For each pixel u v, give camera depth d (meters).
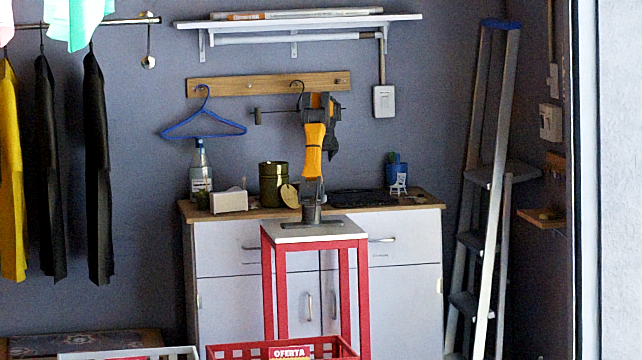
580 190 5.235
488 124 6.268
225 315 5.750
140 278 6.131
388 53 6.171
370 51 6.159
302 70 6.127
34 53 5.962
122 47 6.010
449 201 6.283
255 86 6.093
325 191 6.073
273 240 5.332
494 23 5.937
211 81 6.065
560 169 5.609
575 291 5.332
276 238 5.290
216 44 5.931
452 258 6.314
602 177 5.233
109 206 5.590
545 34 5.740
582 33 5.187
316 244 5.312
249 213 5.751
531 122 5.973
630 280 5.294
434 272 5.850
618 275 5.285
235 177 6.139
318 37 5.982
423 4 6.168
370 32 6.013
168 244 6.131
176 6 6.022
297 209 5.804
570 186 5.239
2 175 5.577
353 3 6.125
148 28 5.852
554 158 5.670
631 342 5.322
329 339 4.761
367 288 5.356
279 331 5.328
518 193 6.195
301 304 5.788
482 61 6.132
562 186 5.645
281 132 6.145
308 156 5.529
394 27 6.162
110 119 6.037
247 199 5.797
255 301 5.760
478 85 6.141
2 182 5.558
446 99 6.229
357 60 6.156
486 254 5.846
